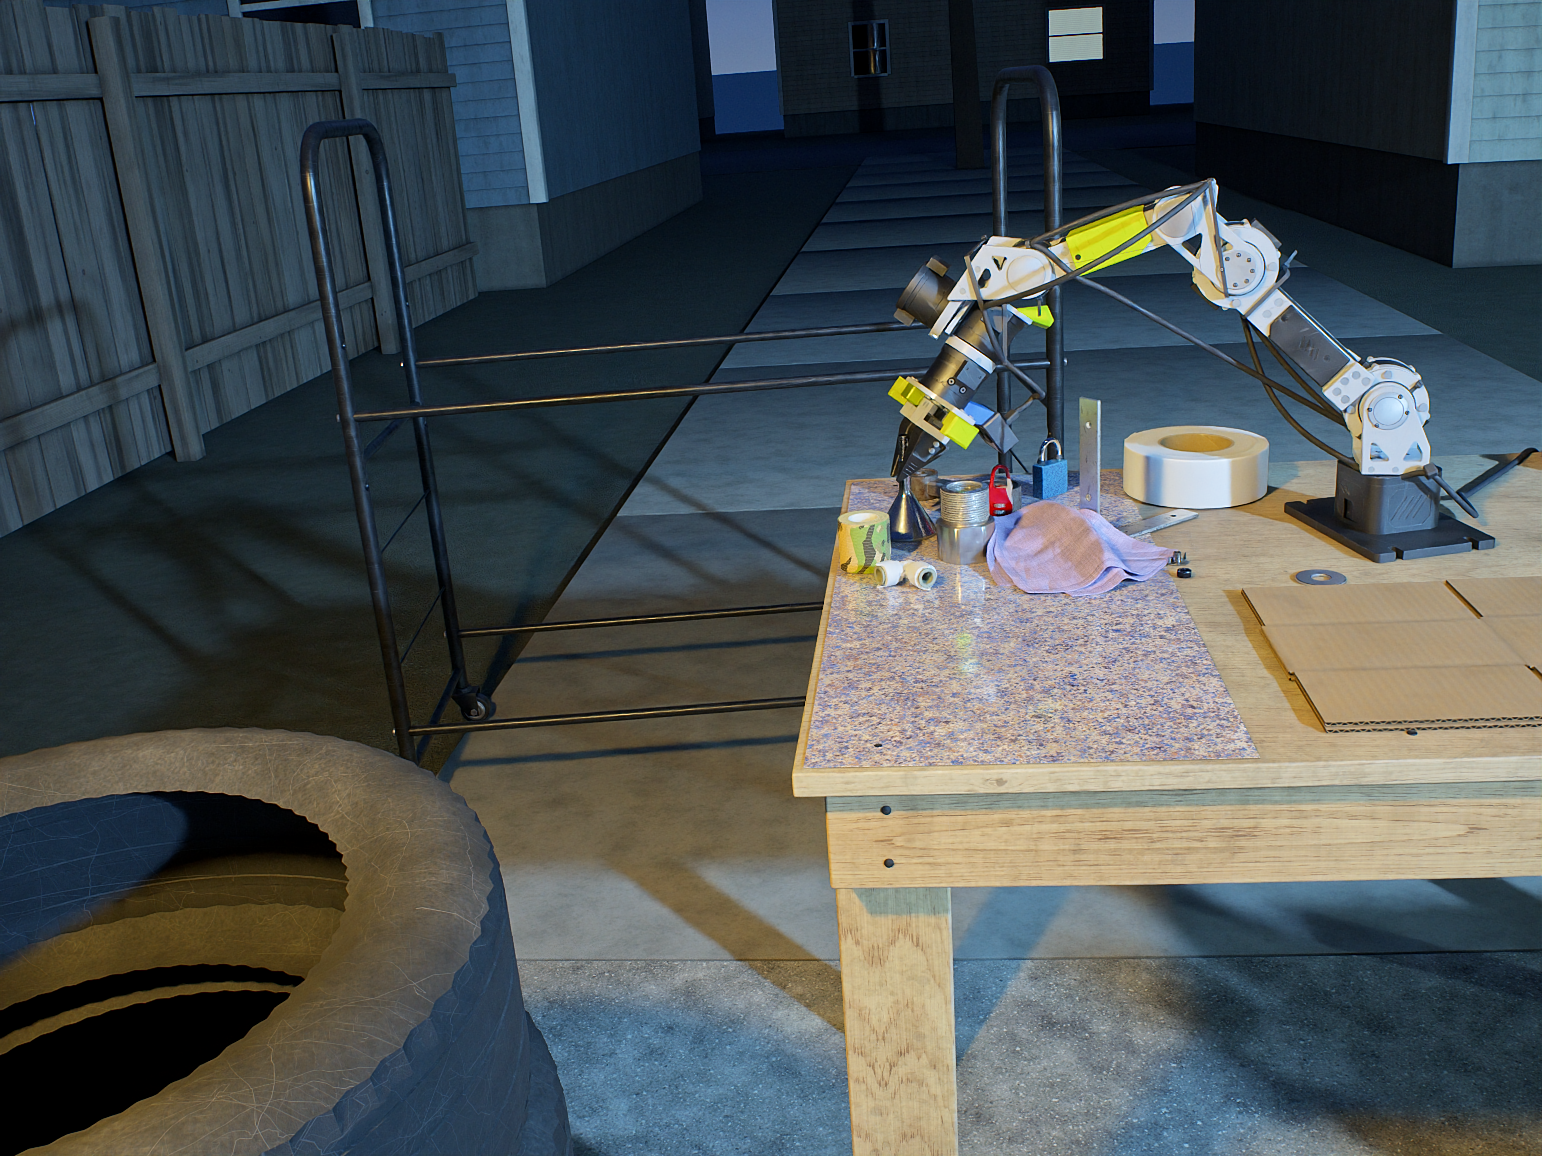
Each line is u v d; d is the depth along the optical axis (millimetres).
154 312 5582
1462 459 1583
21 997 1115
